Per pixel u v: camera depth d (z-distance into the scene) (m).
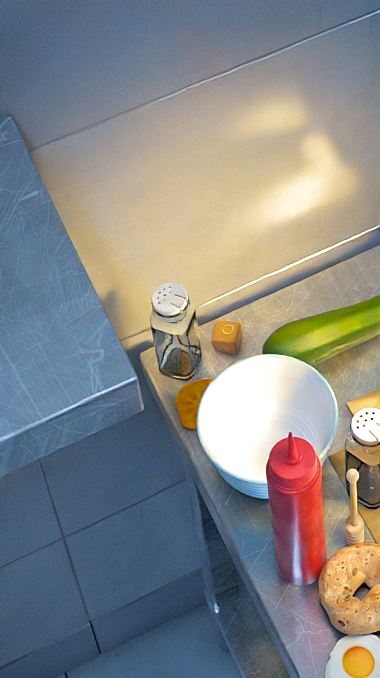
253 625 1.906
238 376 1.459
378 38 1.469
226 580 1.887
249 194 1.536
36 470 1.687
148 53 1.336
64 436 1.113
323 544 1.360
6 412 1.095
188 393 1.525
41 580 1.850
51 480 1.715
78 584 1.902
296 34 1.410
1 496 1.689
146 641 2.057
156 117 1.396
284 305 1.592
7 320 1.148
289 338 1.497
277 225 1.594
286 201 1.573
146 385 1.677
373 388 1.520
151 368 1.550
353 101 1.515
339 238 1.663
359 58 1.475
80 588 1.911
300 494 1.265
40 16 1.249
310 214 1.608
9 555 1.779
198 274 1.586
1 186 1.235
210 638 2.055
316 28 1.417
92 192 1.423
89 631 1.987
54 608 1.911
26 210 1.217
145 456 1.774
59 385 1.108
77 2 1.258
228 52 1.383
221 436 1.461
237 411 1.476
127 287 1.544
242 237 1.579
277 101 1.461
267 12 1.372
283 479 1.256
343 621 1.341
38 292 1.163
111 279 1.523
